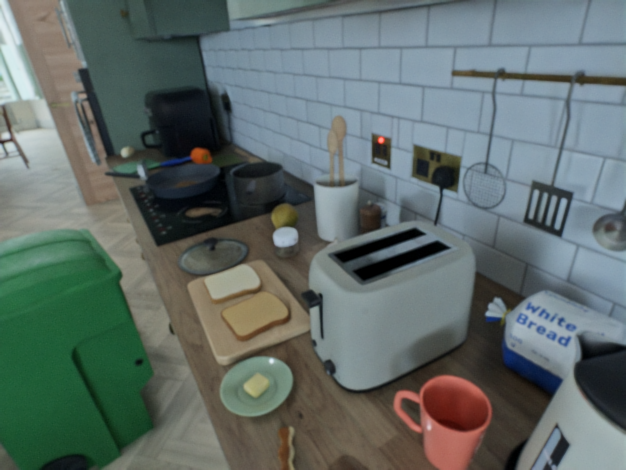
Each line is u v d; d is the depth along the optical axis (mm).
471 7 682
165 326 2156
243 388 613
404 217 1017
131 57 1913
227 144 2050
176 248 1060
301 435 540
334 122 979
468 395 491
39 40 3235
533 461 399
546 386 554
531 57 620
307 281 875
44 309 1123
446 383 500
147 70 1970
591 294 653
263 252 1006
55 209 3893
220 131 2213
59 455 1317
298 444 529
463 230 854
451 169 832
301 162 1442
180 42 2000
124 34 1862
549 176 653
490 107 708
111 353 1355
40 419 1234
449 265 560
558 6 566
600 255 621
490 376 607
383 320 532
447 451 454
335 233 1016
